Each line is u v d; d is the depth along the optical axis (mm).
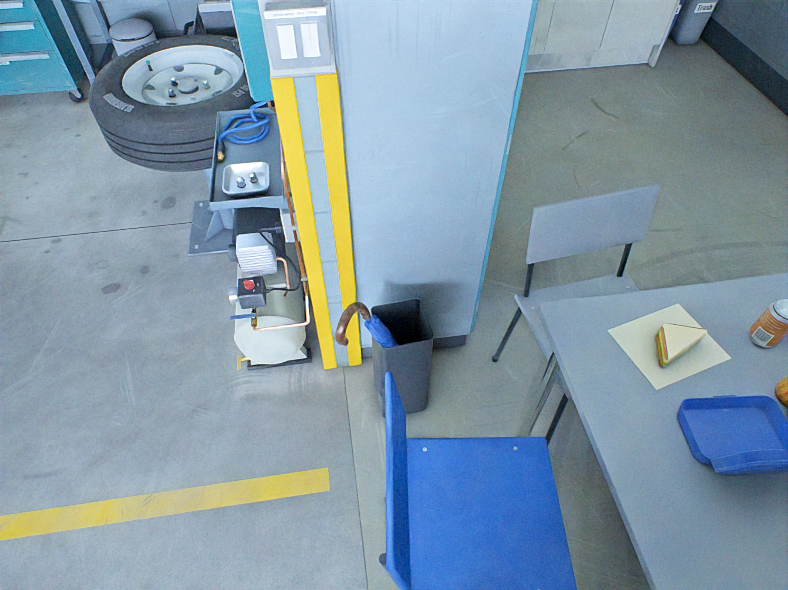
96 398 2023
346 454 1882
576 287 1777
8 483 1819
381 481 1821
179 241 2553
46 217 2662
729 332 1317
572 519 1741
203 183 2827
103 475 1836
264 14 1030
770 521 1034
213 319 2259
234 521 1739
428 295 1882
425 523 1302
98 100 1912
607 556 1671
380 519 1742
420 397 1902
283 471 1844
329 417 1972
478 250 1741
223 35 2233
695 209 2691
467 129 1380
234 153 1657
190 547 1690
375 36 1162
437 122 1350
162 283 2386
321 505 1771
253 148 1673
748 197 2749
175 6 3399
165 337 2201
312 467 1853
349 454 1882
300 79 1189
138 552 1680
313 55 1095
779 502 1057
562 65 3552
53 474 1839
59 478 1830
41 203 2728
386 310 1745
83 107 3292
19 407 2000
